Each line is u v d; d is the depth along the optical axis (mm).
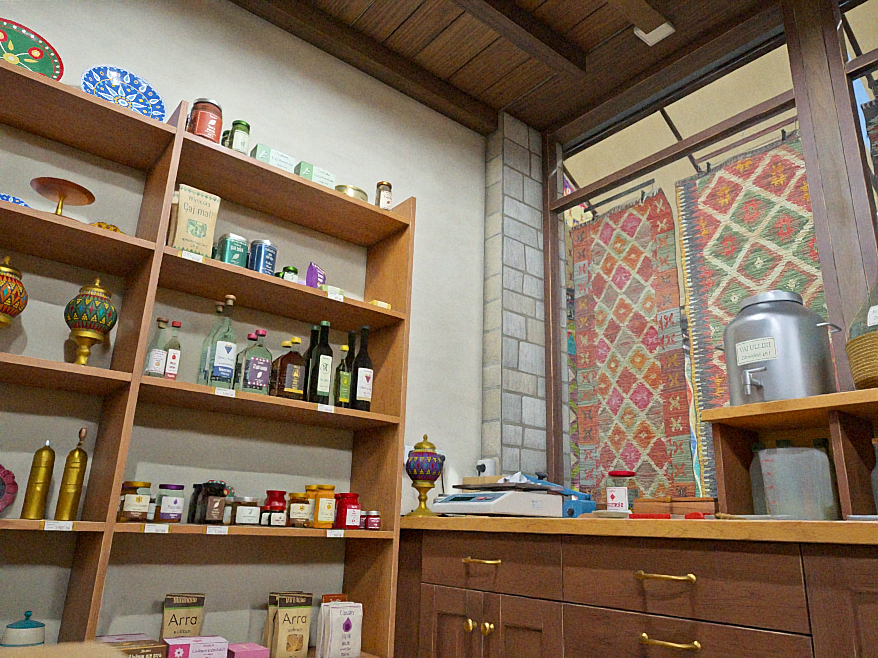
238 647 1833
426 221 2928
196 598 1889
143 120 1874
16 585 1699
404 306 2358
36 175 1938
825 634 1181
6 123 1906
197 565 1994
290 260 2430
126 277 2029
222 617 2008
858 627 1150
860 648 1140
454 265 2982
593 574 1593
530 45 2690
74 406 1873
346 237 2577
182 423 2055
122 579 1857
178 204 1938
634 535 1498
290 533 1893
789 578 1248
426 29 2758
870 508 1557
